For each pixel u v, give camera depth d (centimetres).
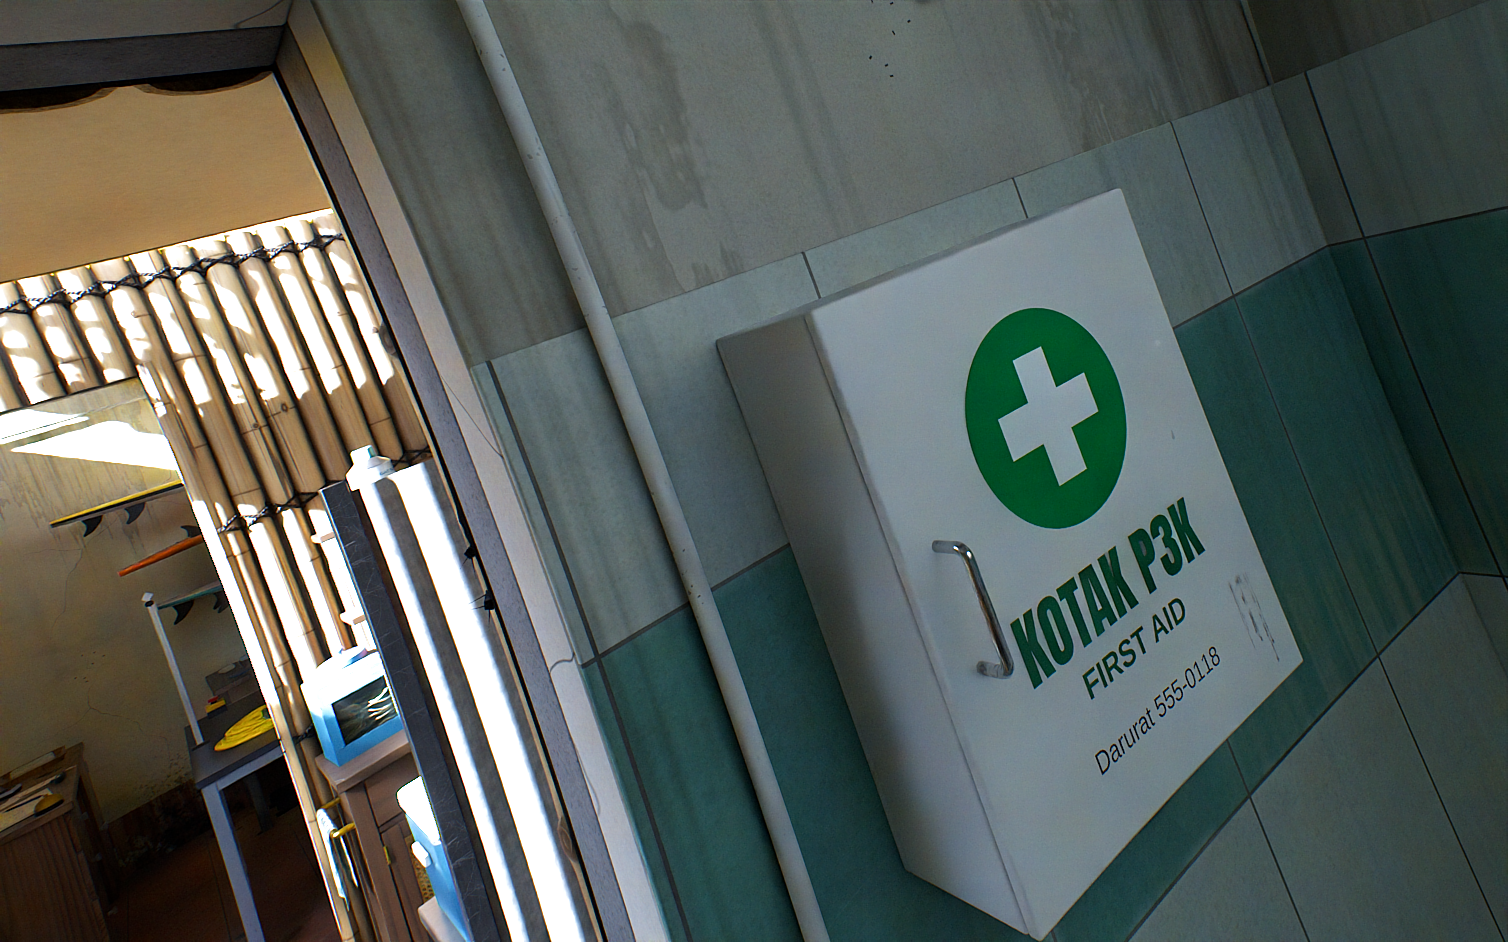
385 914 311.7
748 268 76.2
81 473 606.8
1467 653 118.7
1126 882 85.2
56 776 511.8
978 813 64.0
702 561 69.2
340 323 369.3
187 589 622.0
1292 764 99.2
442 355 67.3
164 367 341.4
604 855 71.6
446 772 175.9
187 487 341.6
